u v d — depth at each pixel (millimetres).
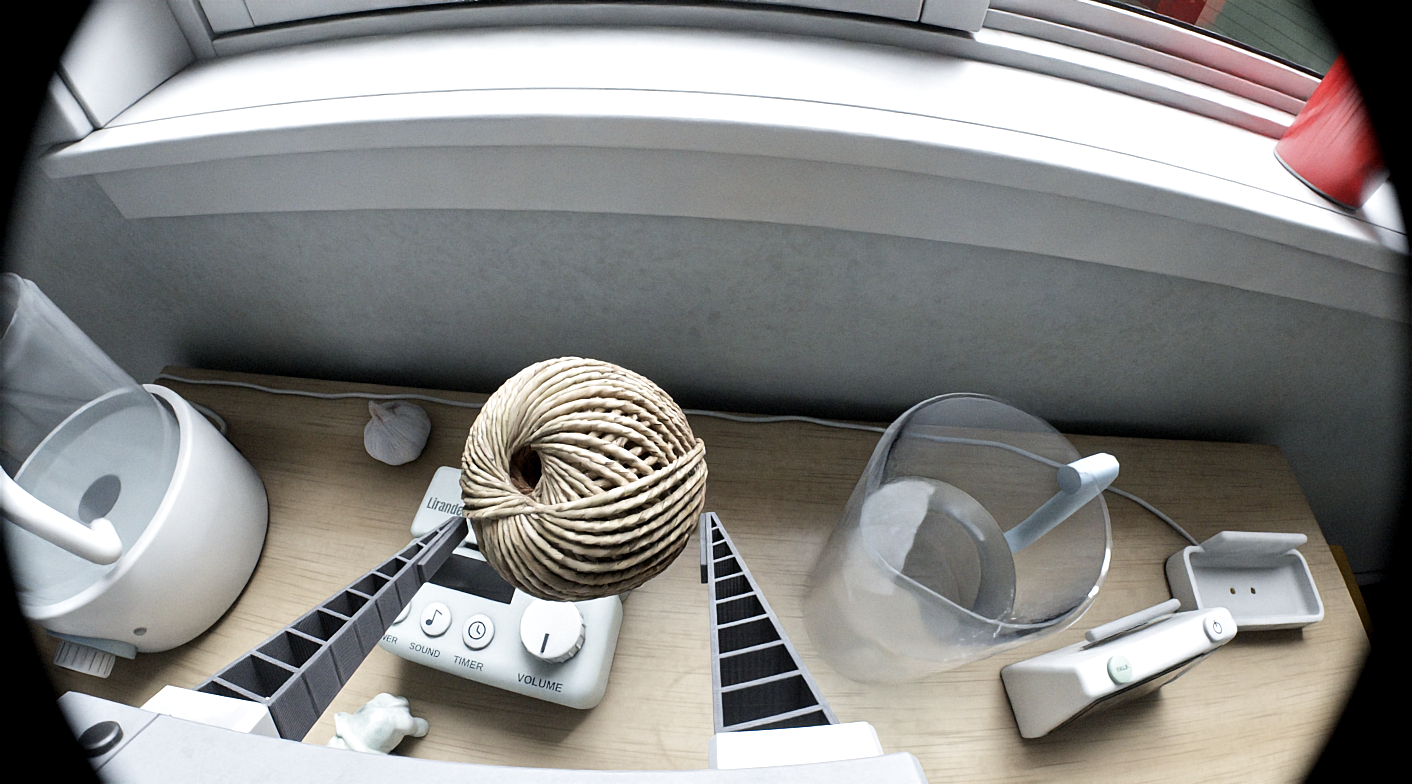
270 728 76
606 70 255
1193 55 304
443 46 282
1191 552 327
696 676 304
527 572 145
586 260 332
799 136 227
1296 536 305
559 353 408
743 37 292
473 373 436
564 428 145
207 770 50
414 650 254
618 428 146
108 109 246
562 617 255
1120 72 291
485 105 230
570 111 226
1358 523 632
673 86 244
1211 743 266
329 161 262
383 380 454
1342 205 241
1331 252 230
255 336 413
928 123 234
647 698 295
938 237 284
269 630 298
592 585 148
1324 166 238
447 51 277
